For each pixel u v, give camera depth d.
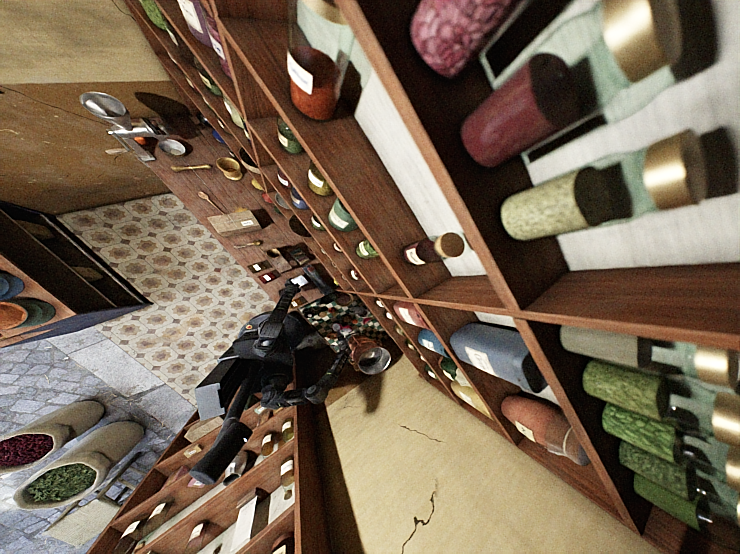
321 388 0.958
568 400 0.316
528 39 0.210
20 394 1.416
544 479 0.583
